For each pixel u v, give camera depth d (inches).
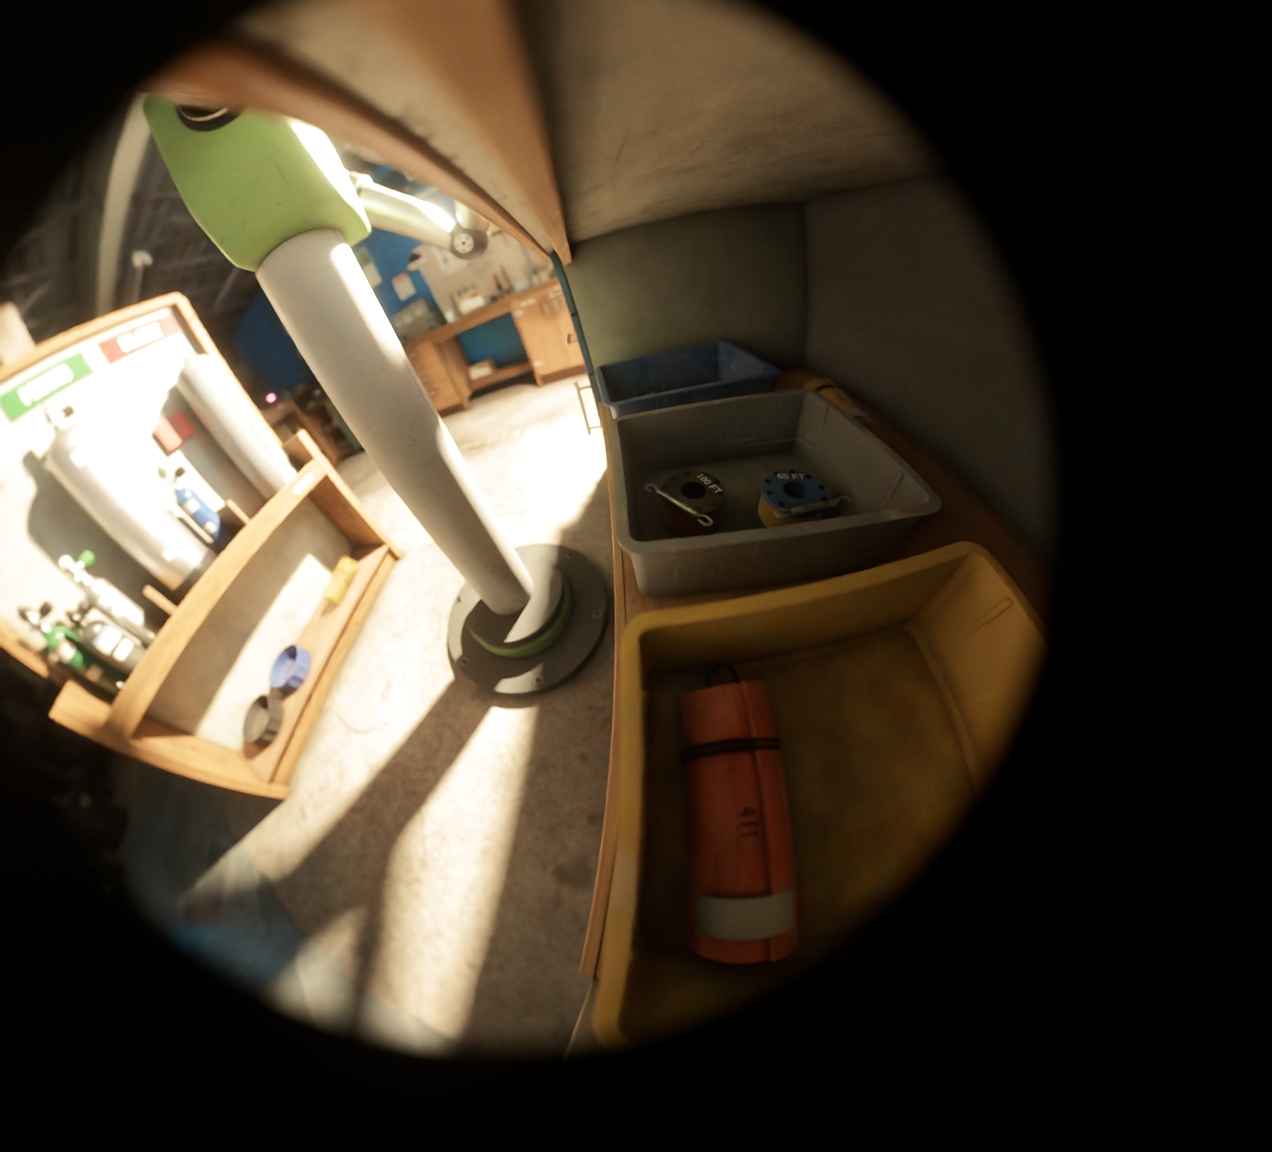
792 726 5.16
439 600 42.15
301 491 36.61
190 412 27.67
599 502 45.01
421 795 20.93
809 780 3.83
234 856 14.53
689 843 3.86
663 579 9.77
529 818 17.17
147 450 22.06
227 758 20.74
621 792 3.99
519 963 7.12
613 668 25.64
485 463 71.07
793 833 3.05
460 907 11.61
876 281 7.62
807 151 3.21
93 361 14.04
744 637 6.31
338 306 11.98
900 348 7.81
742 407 12.26
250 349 132.34
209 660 25.79
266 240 8.29
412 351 100.62
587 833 14.86
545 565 32.72
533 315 84.27
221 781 16.27
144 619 16.82
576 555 36.63
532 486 55.62
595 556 37.47
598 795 17.09
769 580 8.49
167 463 24.69
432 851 16.14
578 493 48.72
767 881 2.02
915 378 7.36
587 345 23.77
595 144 3.90
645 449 15.70
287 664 35.47
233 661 28.94
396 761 24.51
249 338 126.83
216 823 18.23
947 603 3.22
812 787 3.64
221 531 28.37
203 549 25.18
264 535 30.51
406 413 16.44
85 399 13.88
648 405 16.48
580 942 7.84
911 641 4.22
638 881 2.66
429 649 35.74
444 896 12.53
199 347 27.69
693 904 2.51
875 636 5.18
